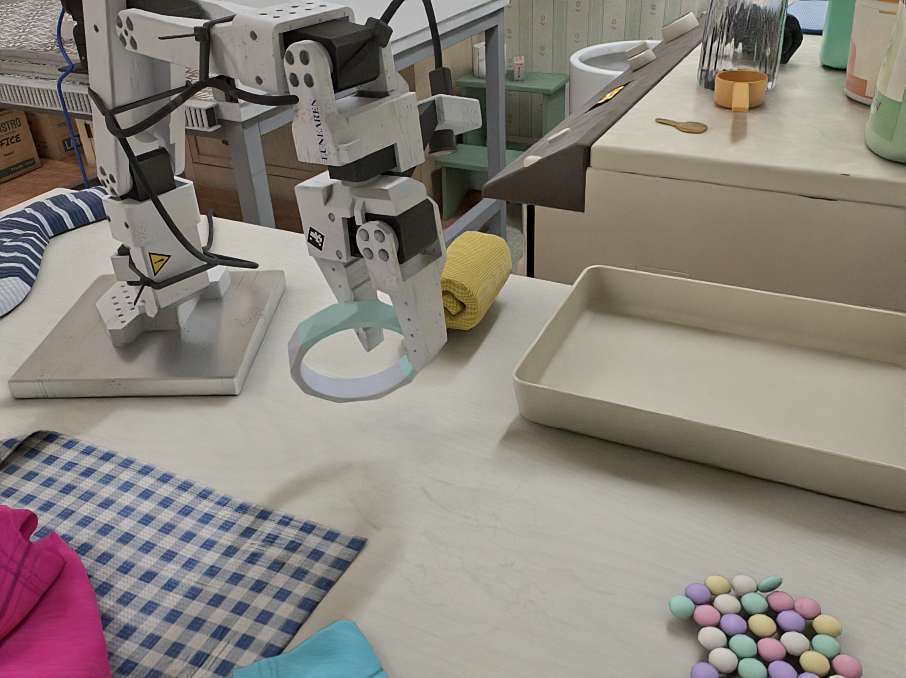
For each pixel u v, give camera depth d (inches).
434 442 20.09
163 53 16.86
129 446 20.50
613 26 110.18
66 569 16.35
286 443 20.32
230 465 19.70
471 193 125.56
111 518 18.29
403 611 15.77
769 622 14.68
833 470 17.27
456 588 16.19
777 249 27.49
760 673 13.84
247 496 18.74
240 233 31.35
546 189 30.36
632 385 21.54
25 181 139.23
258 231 31.43
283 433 20.66
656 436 18.85
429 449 19.87
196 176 132.88
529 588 16.10
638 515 17.66
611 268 24.58
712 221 28.06
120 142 19.03
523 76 110.44
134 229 21.05
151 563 17.09
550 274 32.15
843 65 35.13
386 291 16.35
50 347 23.56
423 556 16.94
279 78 15.03
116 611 16.06
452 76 114.76
